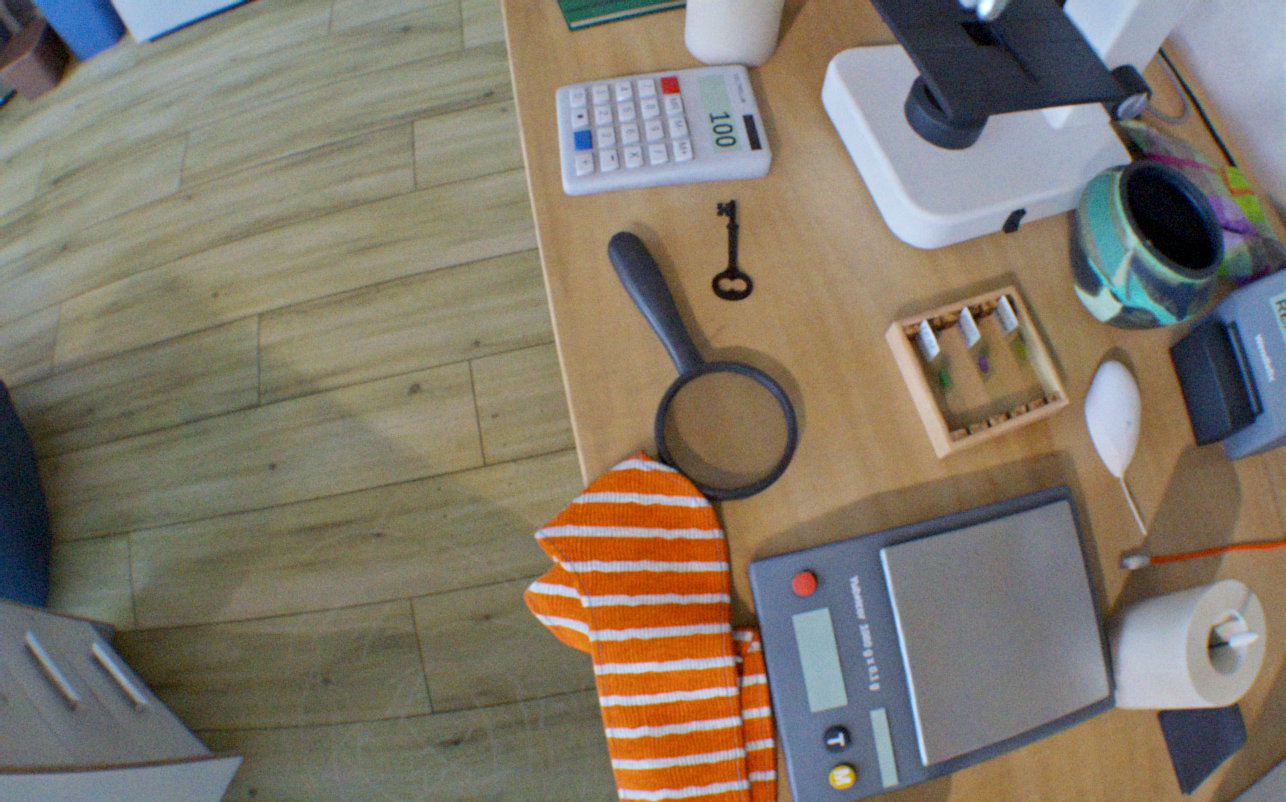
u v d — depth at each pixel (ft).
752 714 1.276
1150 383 1.563
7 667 2.026
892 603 1.264
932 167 1.578
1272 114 1.753
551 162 1.723
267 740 3.312
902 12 1.368
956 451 1.458
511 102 4.892
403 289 4.335
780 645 1.285
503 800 3.299
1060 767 1.236
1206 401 1.438
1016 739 1.177
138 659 3.397
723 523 1.425
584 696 3.530
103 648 3.054
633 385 1.523
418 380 4.125
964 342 1.556
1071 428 1.515
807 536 1.419
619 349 1.551
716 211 1.683
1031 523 1.315
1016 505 1.348
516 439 4.019
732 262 1.617
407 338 4.218
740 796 1.214
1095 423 1.495
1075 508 1.347
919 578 1.276
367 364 4.151
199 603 3.568
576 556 1.344
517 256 4.434
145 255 4.405
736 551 1.406
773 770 1.239
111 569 3.584
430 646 3.586
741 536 1.417
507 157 4.710
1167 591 1.374
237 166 4.688
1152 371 1.575
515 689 3.527
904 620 1.247
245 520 3.772
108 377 4.052
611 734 1.276
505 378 4.146
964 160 1.592
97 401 3.985
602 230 1.656
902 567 1.283
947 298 1.622
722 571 1.374
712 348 1.558
